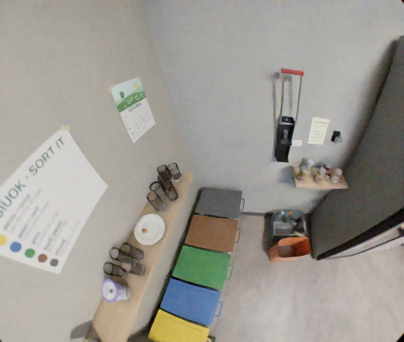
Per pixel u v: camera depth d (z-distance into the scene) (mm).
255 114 757
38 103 156
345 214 595
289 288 776
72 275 223
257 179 1146
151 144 723
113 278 378
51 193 223
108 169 461
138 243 519
